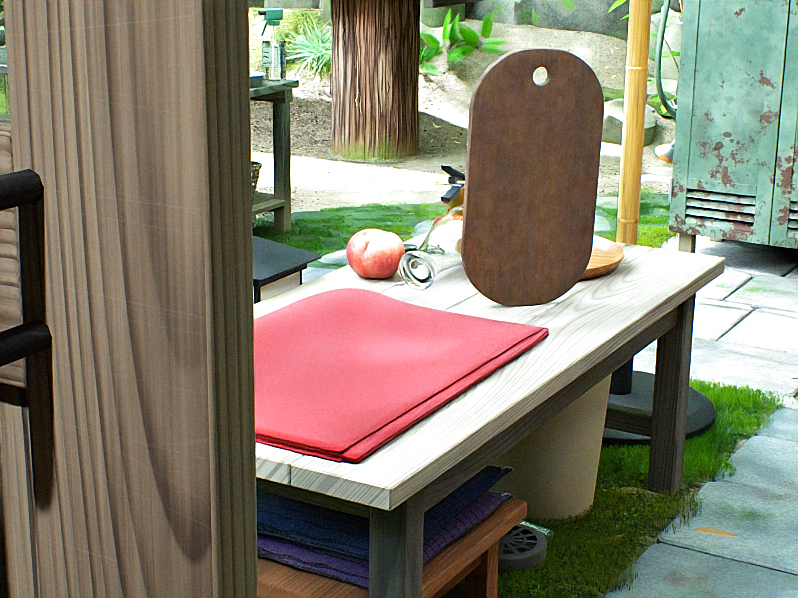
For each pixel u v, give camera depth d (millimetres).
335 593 1911
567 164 2241
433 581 1954
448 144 5905
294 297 2322
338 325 2123
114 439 429
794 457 2809
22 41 410
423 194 5034
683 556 2397
